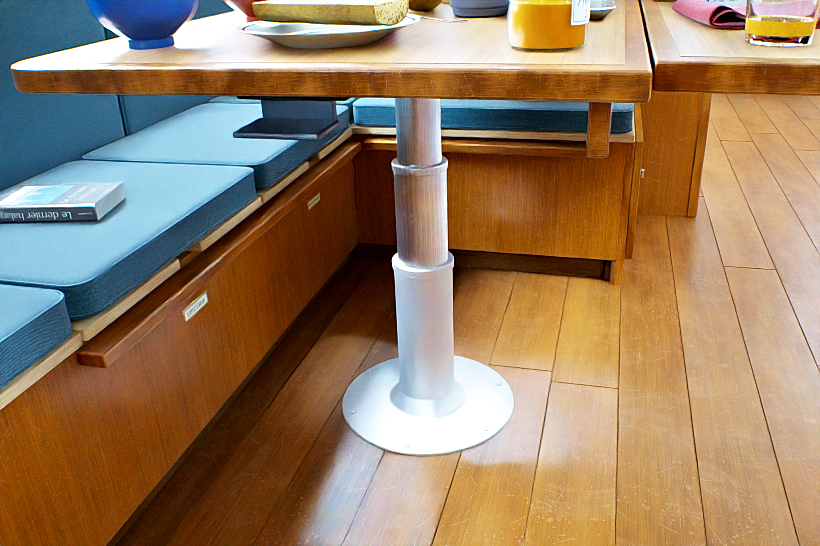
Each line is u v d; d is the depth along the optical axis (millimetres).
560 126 1714
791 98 3758
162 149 1488
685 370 1508
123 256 1001
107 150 1506
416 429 1346
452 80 620
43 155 1416
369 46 748
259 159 1402
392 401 1420
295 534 1132
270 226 1367
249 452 1318
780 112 3488
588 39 739
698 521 1123
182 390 1196
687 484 1199
